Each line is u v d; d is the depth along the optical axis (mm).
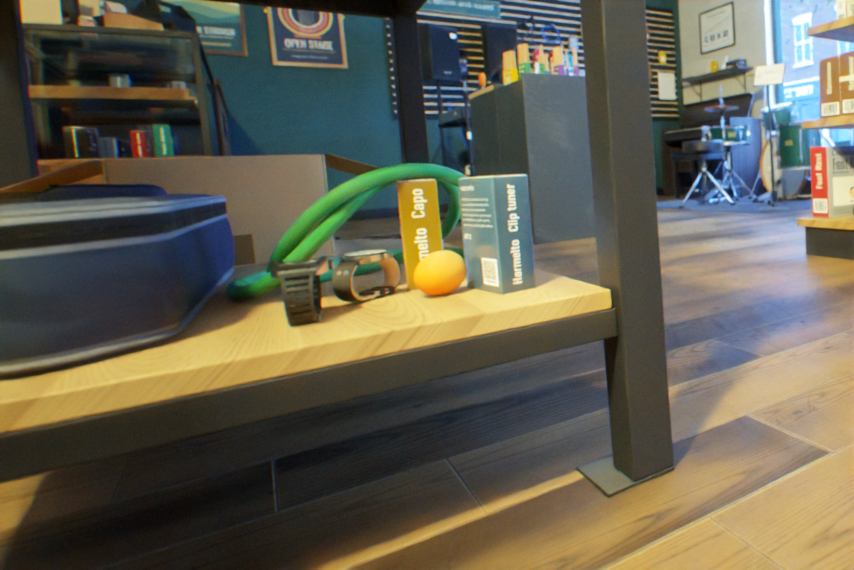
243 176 910
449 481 655
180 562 528
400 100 1348
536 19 6255
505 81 3029
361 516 592
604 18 585
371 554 531
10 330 384
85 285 414
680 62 7465
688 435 747
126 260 440
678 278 1812
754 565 497
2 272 381
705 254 2279
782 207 4180
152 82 3103
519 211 620
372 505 612
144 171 836
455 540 547
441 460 705
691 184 7485
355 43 5237
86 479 688
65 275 406
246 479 676
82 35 2242
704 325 1264
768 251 2283
